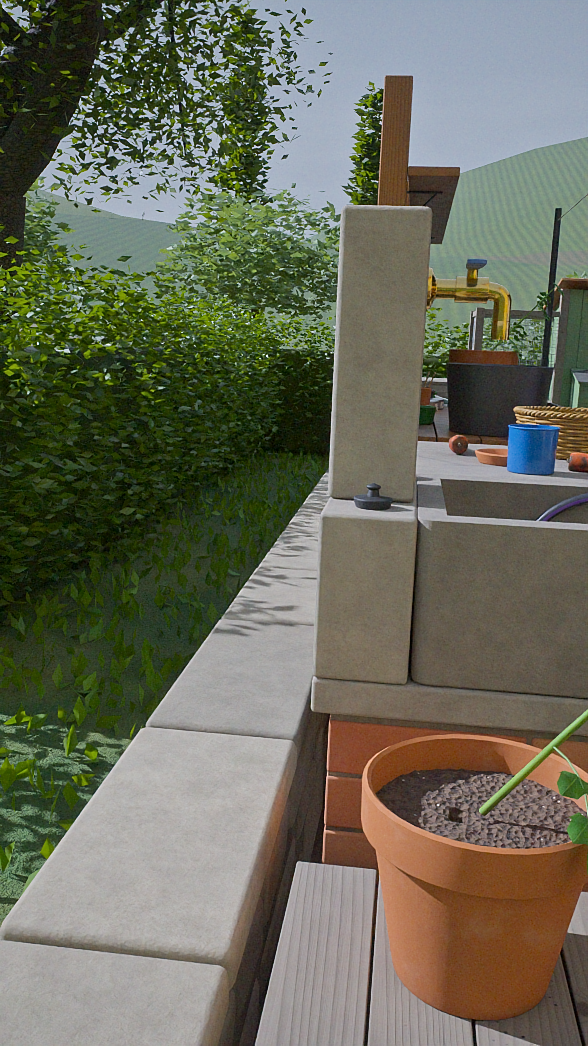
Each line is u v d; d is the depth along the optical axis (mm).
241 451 7820
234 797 1204
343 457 1146
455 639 1072
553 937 805
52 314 4050
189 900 980
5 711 2576
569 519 1371
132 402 4680
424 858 770
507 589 1052
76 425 3130
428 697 1087
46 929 926
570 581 1041
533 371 2037
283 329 8379
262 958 1206
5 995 830
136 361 4733
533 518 1378
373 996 845
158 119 4209
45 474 2975
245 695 1552
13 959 878
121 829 1115
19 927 928
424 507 1125
